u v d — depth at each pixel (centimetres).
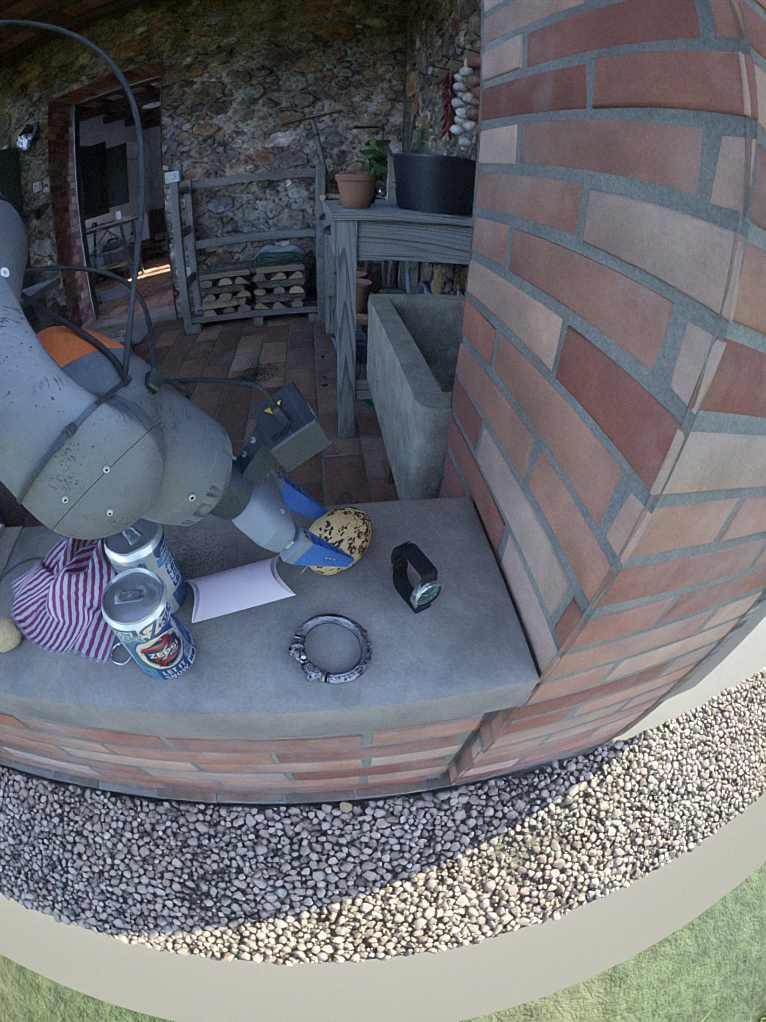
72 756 61.6
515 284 43.5
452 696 42.4
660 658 49.7
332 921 57.3
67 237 233.2
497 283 47.5
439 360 134.5
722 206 13.9
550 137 27.9
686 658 53.8
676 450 23.4
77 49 108.7
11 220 15.8
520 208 37.9
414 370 82.9
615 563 31.0
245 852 67.7
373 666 44.6
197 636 46.2
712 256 16.2
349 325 140.2
